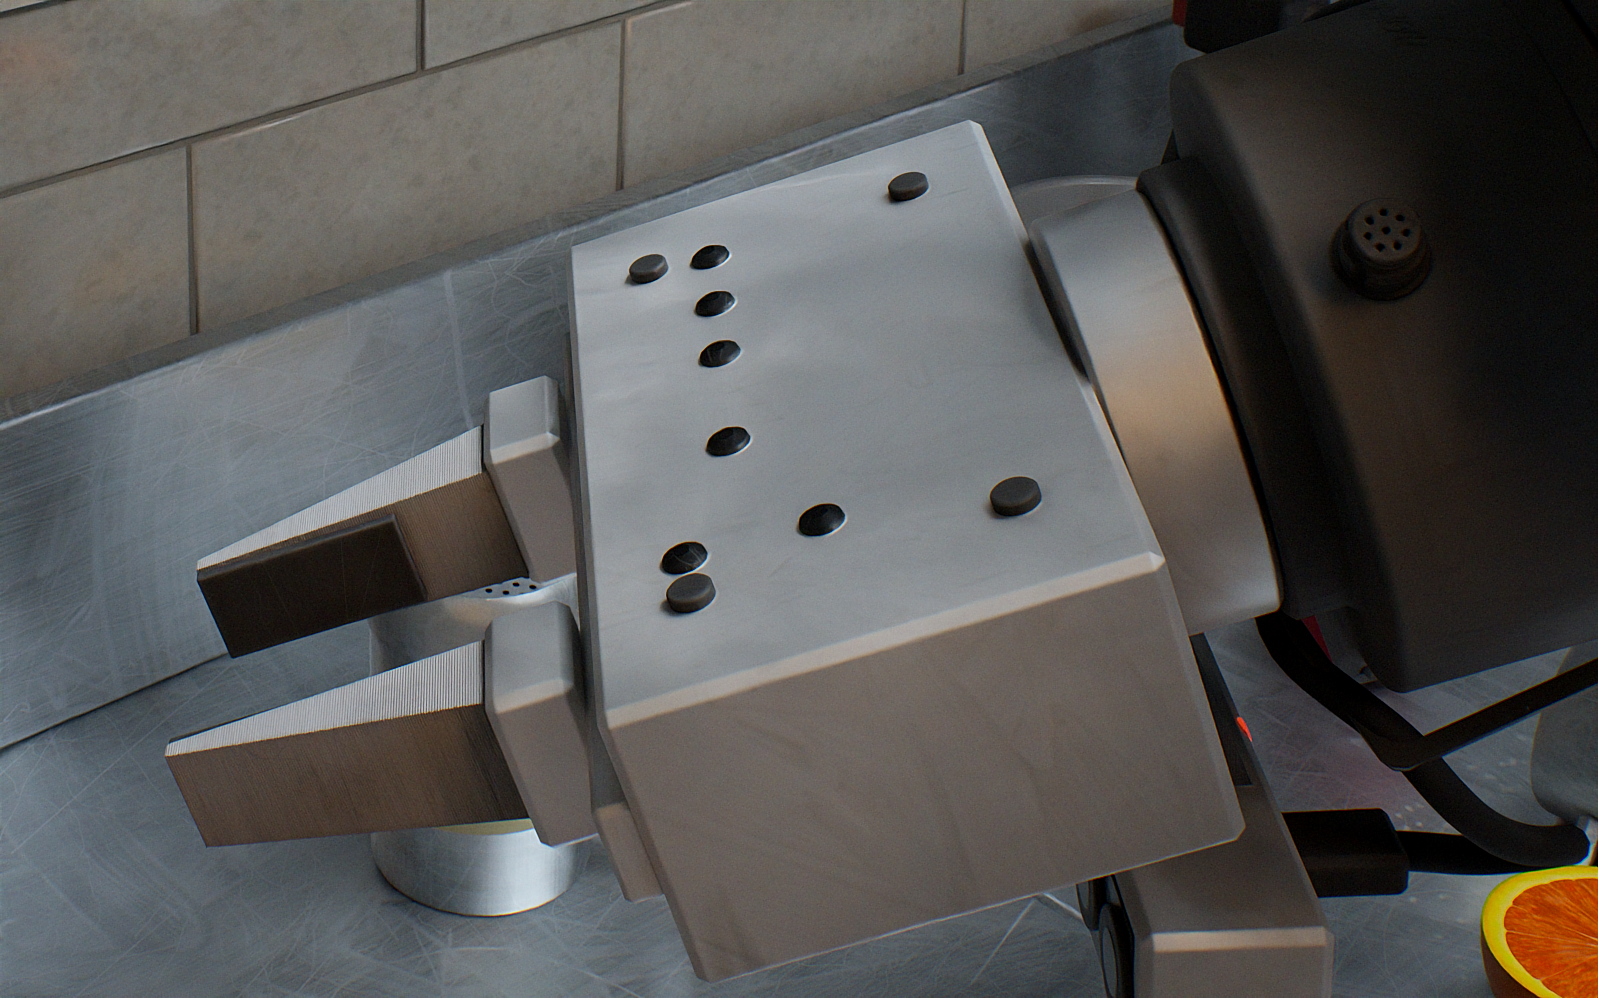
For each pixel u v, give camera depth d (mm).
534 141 1043
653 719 324
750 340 392
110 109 912
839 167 431
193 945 828
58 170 905
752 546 345
